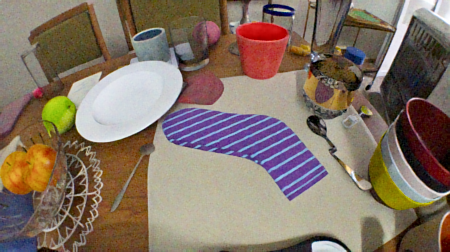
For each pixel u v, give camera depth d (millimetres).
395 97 1191
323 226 204
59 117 265
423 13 779
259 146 275
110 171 257
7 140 298
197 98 329
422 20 788
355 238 188
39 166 167
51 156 190
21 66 927
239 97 352
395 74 1248
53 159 192
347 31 1559
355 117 308
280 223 211
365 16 1135
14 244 127
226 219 216
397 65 1212
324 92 263
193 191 240
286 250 177
